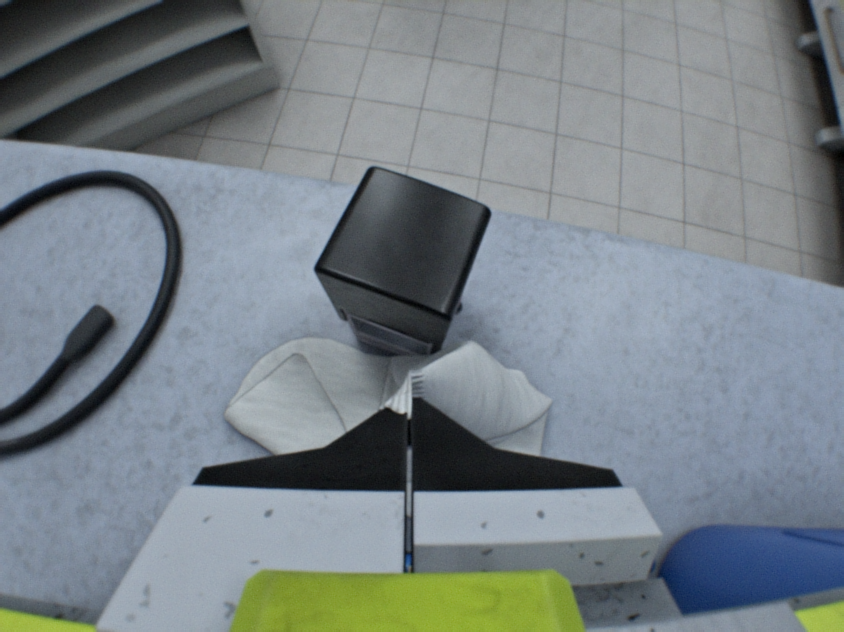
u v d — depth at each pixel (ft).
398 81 4.423
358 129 4.270
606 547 0.217
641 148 4.357
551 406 0.817
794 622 0.168
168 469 0.764
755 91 4.643
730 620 0.173
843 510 0.786
